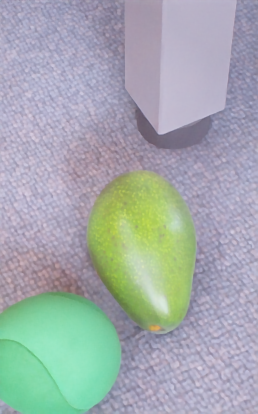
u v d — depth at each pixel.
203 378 0.527
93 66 0.659
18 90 0.653
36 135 0.630
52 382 0.478
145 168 0.608
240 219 0.581
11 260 0.578
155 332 0.531
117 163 0.612
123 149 0.618
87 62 0.662
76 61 0.663
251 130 0.618
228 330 0.541
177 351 0.537
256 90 0.636
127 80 0.607
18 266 0.576
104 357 0.483
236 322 0.544
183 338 0.541
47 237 0.585
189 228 0.527
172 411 0.517
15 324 0.484
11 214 0.597
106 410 0.521
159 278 0.514
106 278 0.530
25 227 0.591
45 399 0.480
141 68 0.577
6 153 0.624
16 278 0.571
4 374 0.483
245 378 0.525
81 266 0.572
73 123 0.633
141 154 0.615
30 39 0.678
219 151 0.611
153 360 0.535
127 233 0.516
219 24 0.542
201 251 0.571
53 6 0.695
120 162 0.612
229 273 0.561
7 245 0.585
